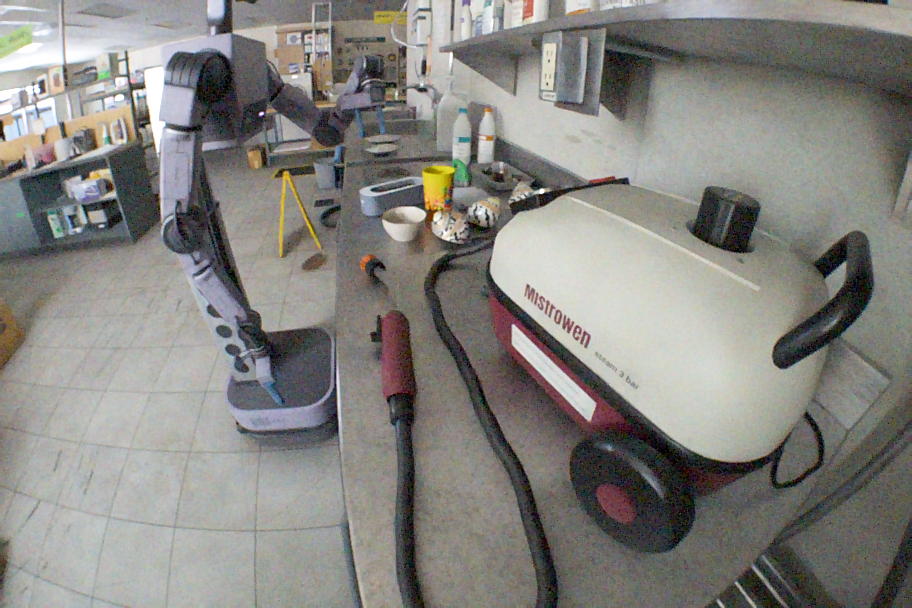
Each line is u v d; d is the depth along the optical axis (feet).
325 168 11.750
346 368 1.339
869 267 0.410
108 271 5.961
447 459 0.991
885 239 0.773
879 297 0.790
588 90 1.489
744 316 0.577
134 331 4.471
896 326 0.694
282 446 3.337
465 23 3.594
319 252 7.844
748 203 0.757
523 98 3.880
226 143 2.227
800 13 0.507
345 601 1.815
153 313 5.036
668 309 0.701
